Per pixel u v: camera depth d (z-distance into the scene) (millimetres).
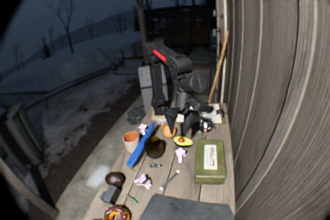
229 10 872
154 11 7829
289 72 217
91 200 1083
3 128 812
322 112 124
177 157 628
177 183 512
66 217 849
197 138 726
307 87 161
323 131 119
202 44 9153
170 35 10544
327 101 114
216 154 553
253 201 314
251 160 412
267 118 326
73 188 1168
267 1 261
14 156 972
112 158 1592
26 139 1125
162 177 540
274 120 283
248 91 521
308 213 99
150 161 615
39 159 1291
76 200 1048
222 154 548
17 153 1002
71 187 1174
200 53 6681
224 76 1285
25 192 576
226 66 1165
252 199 326
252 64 464
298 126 184
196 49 7800
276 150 244
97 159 1569
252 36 437
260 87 387
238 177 534
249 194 346
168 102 1070
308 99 159
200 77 450
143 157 632
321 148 117
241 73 643
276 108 277
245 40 538
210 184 492
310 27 125
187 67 493
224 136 719
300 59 168
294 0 149
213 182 481
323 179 97
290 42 200
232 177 508
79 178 1297
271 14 258
